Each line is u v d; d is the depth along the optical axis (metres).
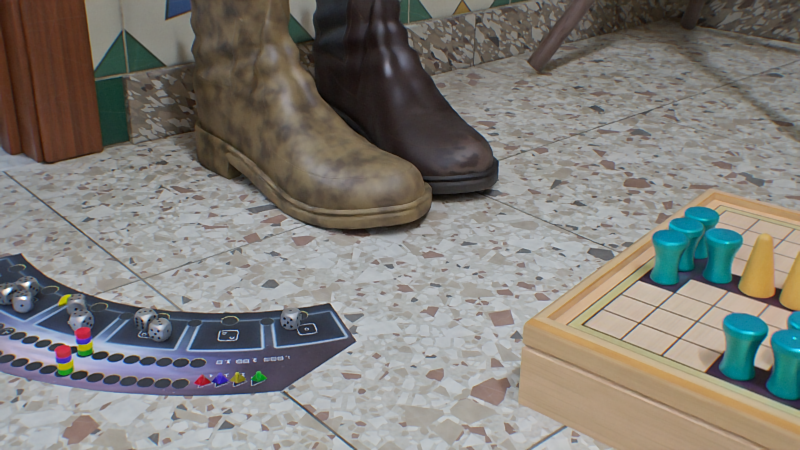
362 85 0.942
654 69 1.287
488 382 0.585
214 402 0.562
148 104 0.974
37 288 0.679
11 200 0.838
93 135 0.941
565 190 0.880
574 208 0.841
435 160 0.838
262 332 0.635
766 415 0.464
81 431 0.536
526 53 1.364
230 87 0.853
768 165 0.947
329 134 0.822
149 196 0.851
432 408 0.559
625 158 0.962
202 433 0.534
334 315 0.657
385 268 0.726
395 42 0.930
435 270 0.724
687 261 0.610
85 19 0.900
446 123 0.877
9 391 0.571
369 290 0.693
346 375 0.590
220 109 0.871
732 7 1.483
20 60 0.883
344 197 0.773
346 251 0.753
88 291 0.686
